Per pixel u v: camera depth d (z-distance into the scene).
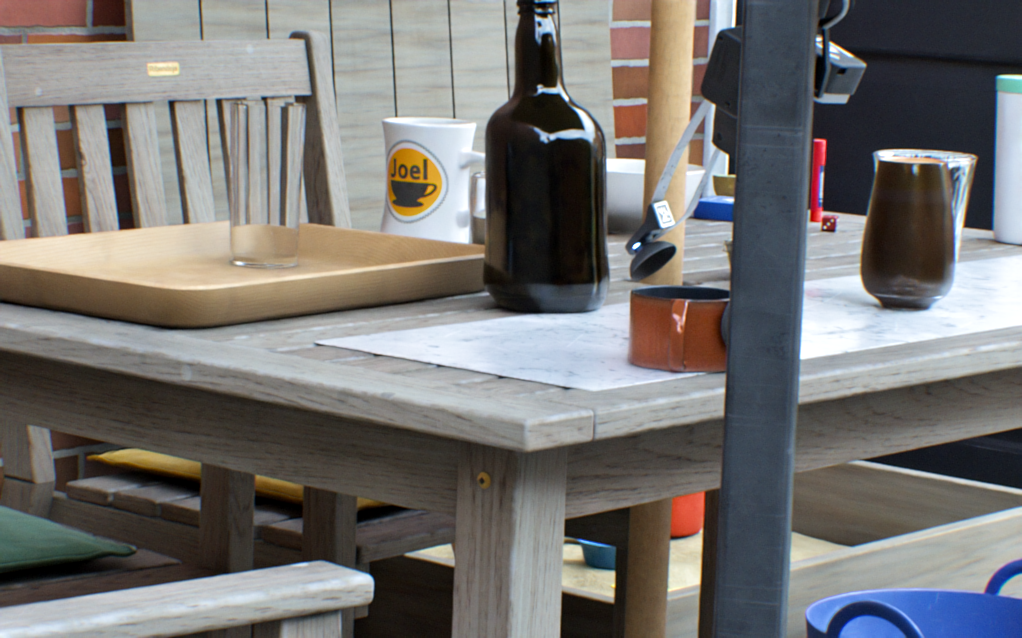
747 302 1.646
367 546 3.034
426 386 2.080
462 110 4.485
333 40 4.282
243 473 2.885
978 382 2.496
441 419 2.012
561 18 4.655
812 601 3.788
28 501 3.287
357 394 2.061
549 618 2.083
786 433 1.652
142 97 3.468
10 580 2.825
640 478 2.168
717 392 2.115
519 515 2.046
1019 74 4.734
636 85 4.930
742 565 1.665
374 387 2.068
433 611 3.720
